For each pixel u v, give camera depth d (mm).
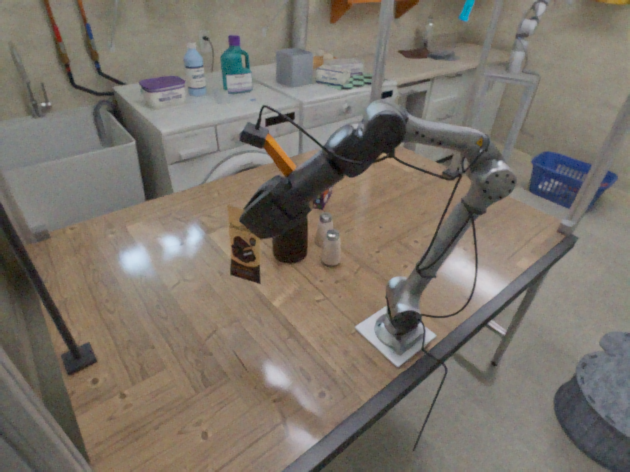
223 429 754
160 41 2101
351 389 833
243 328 953
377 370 873
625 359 1634
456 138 629
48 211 1608
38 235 1177
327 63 2290
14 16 1687
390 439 1556
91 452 709
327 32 2734
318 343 926
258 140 664
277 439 743
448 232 749
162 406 786
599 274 2421
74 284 1049
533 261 1206
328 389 831
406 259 1190
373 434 1570
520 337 1997
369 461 1486
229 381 837
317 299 1041
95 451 711
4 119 1846
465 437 1573
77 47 1884
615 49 2817
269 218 712
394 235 1287
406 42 3238
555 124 3319
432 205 1448
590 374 1569
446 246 763
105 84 2039
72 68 1914
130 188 1780
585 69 3008
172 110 1725
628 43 2747
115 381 825
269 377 849
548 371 1839
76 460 389
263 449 727
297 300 1036
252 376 849
